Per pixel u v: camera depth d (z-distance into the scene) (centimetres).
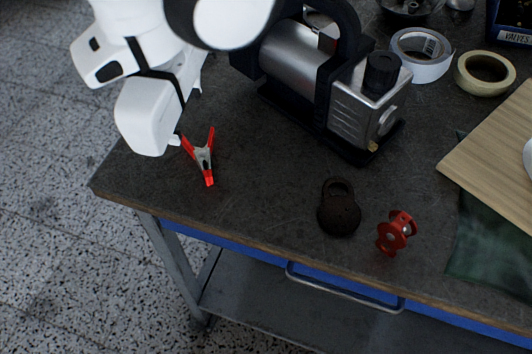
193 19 33.1
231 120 74.0
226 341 132.8
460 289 55.4
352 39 58.4
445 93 76.3
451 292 55.2
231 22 33.6
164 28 43.4
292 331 113.2
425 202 63.2
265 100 75.4
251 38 36.1
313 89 65.3
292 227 61.5
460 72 75.8
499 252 58.1
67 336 135.0
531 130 68.9
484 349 108.9
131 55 44.2
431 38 79.4
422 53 82.8
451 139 70.1
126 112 47.5
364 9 91.8
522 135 68.3
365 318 114.6
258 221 62.3
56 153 179.1
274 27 68.6
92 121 189.2
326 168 67.4
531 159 63.6
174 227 78.3
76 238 155.4
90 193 166.8
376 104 57.8
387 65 57.0
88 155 178.0
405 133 71.1
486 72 79.2
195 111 75.5
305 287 120.1
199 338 133.5
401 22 88.7
